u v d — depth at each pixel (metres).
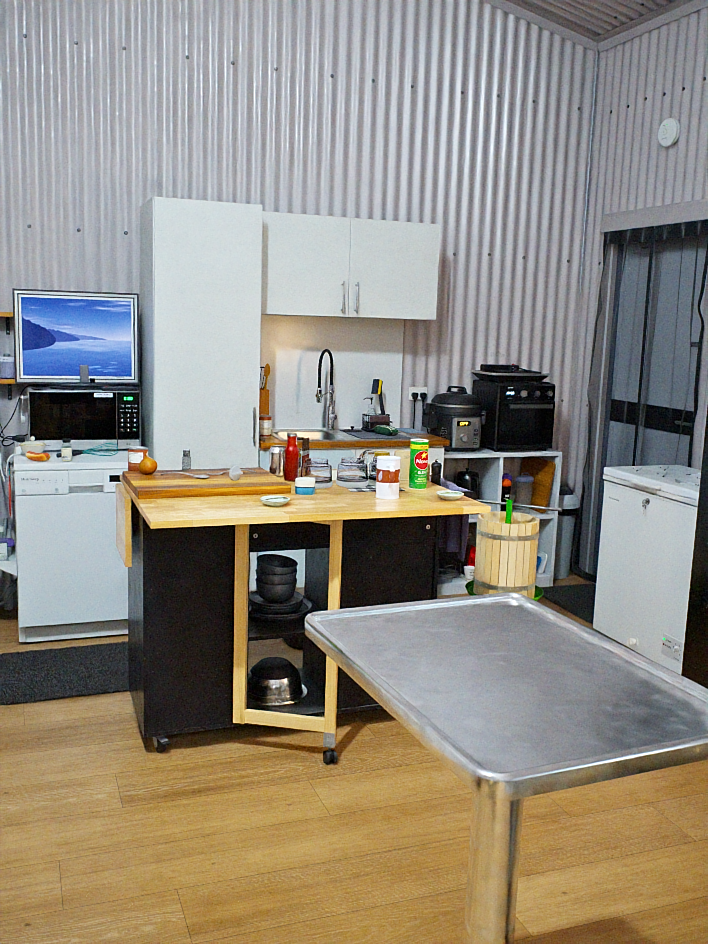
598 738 1.332
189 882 2.476
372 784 3.029
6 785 2.944
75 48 4.381
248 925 2.310
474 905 1.629
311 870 2.548
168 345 4.273
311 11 4.748
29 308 4.329
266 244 4.532
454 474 5.471
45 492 4.019
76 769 3.061
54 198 4.475
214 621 3.155
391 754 3.242
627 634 4.359
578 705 1.445
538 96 5.267
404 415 5.310
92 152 4.485
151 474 3.300
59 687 3.683
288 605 3.393
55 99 4.397
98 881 2.467
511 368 5.211
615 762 1.245
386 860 2.607
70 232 4.526
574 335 5.592
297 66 4.770
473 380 5.351
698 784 3.102
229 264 4.307
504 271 5.379
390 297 4.802
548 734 1.339
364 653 1.637
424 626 1.793
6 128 4.343
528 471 5.499
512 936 1.643
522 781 1.186
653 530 4.161
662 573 4.110
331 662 3.098
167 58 4.539
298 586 4.702
